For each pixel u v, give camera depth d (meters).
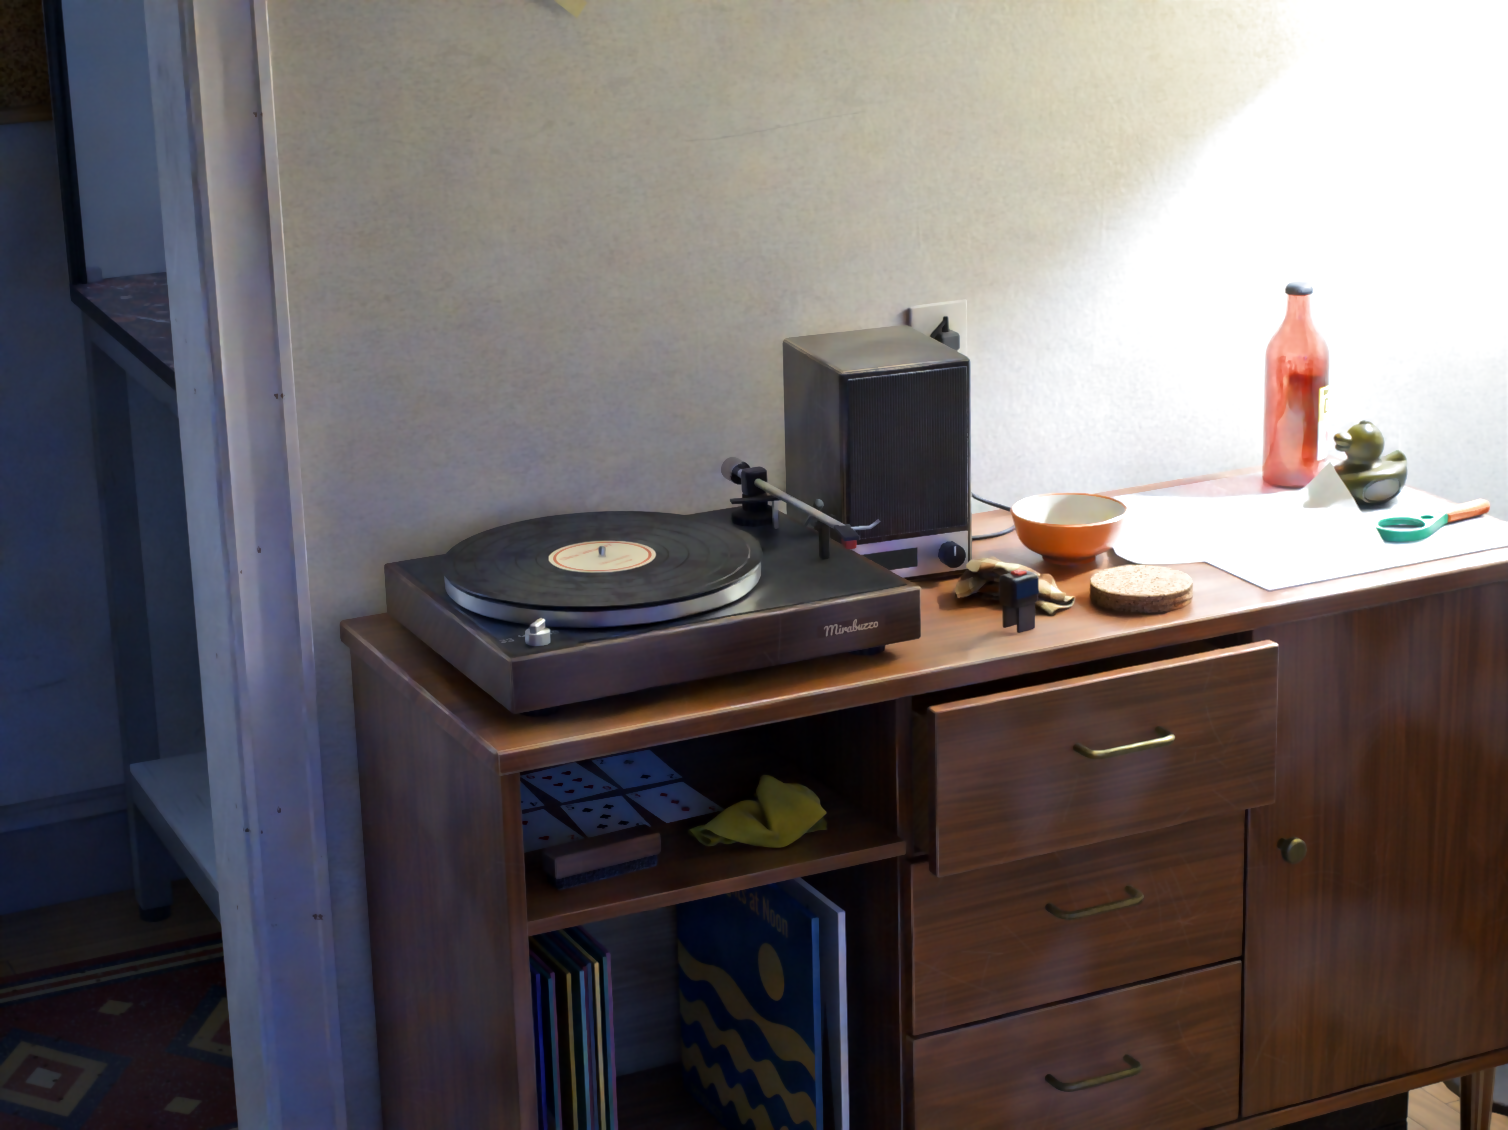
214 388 2.966
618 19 3.054
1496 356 3.647
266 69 2.893
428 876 2.943
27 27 3.998
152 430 4.224
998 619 2.998
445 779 2.852
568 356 3.123
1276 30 3.395
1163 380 3.448
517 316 3.088
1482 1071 3.366
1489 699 3.192
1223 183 3.416
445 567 2.900
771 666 2.885
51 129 4.059
